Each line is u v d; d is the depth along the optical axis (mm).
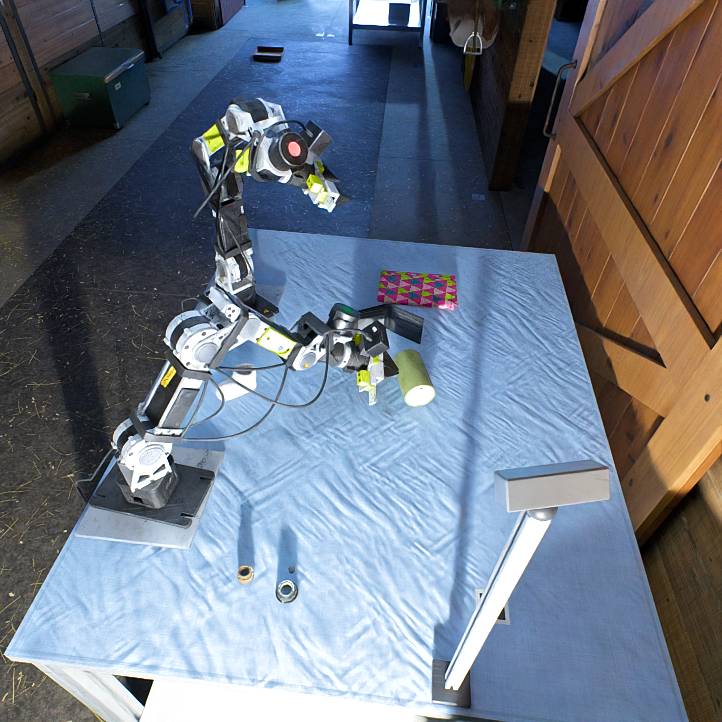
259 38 6685
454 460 1149
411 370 1241
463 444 1181
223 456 1130
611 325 1498
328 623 898
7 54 3655
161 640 871
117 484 1057
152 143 4247
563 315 1530
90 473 2015
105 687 1097
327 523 1031
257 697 1298
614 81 1595
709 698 1053
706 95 1126
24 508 1902
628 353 1340
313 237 1794
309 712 1279
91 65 4268
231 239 1305
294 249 1736
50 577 939
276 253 1716
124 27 5294
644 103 1406
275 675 839
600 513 1067
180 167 3951
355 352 1154
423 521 1041
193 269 3007
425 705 817
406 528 1029
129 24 5385
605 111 1665
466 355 1393
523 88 3361
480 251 1765
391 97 5247
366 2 7342
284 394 1272
